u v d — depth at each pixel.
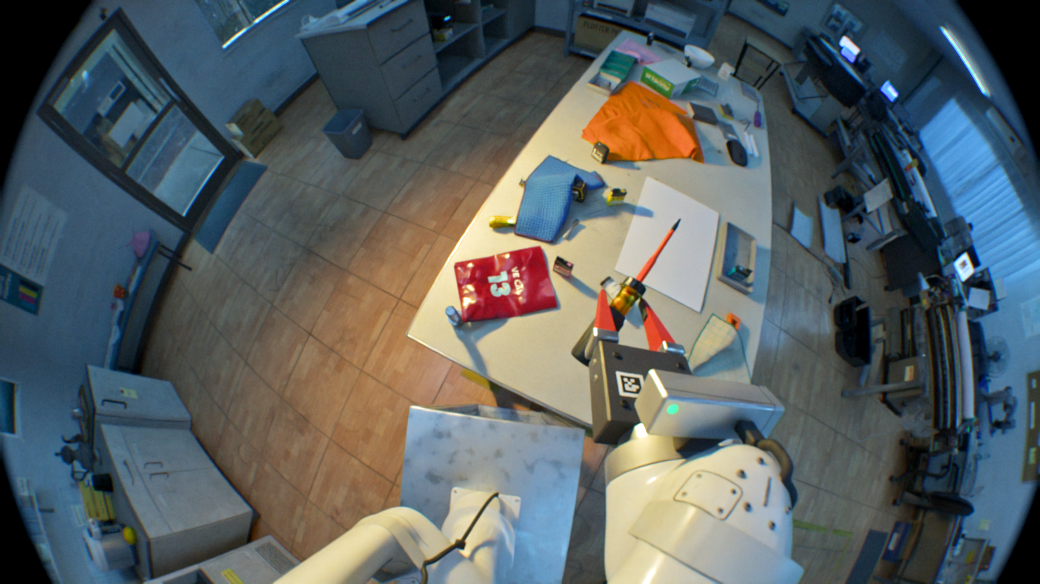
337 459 1.231
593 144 0.699
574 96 0.762
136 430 0.665
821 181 1.771
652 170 0.688
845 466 1.166
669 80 0.716
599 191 0.664
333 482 1.199
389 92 1.297
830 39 1.830
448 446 0.528
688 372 0.240
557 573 0.463
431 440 0.530
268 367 1.335
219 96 1.199
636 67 0.831
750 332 0.582
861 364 1.252
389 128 1.623
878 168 1.095
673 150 0.708
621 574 0.082
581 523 1.179
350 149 1.568
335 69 1.174
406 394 1.322
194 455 0.985
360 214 1.566
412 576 0.228
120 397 0.650
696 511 0.082
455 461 0.521
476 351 0.570
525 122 1.748
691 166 0.699
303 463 1.214
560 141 0.706
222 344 1.360
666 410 0.129
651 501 0.122
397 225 1.542
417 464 0.518
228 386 1.295
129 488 0.396
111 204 0.658
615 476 0.170
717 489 0.094
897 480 0.981
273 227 1.564
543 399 0.549
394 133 1.739
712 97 0.808
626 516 0.143
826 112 1.700
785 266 1.516
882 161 1.028
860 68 1.797
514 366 0.564
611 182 0.672
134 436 0.625
